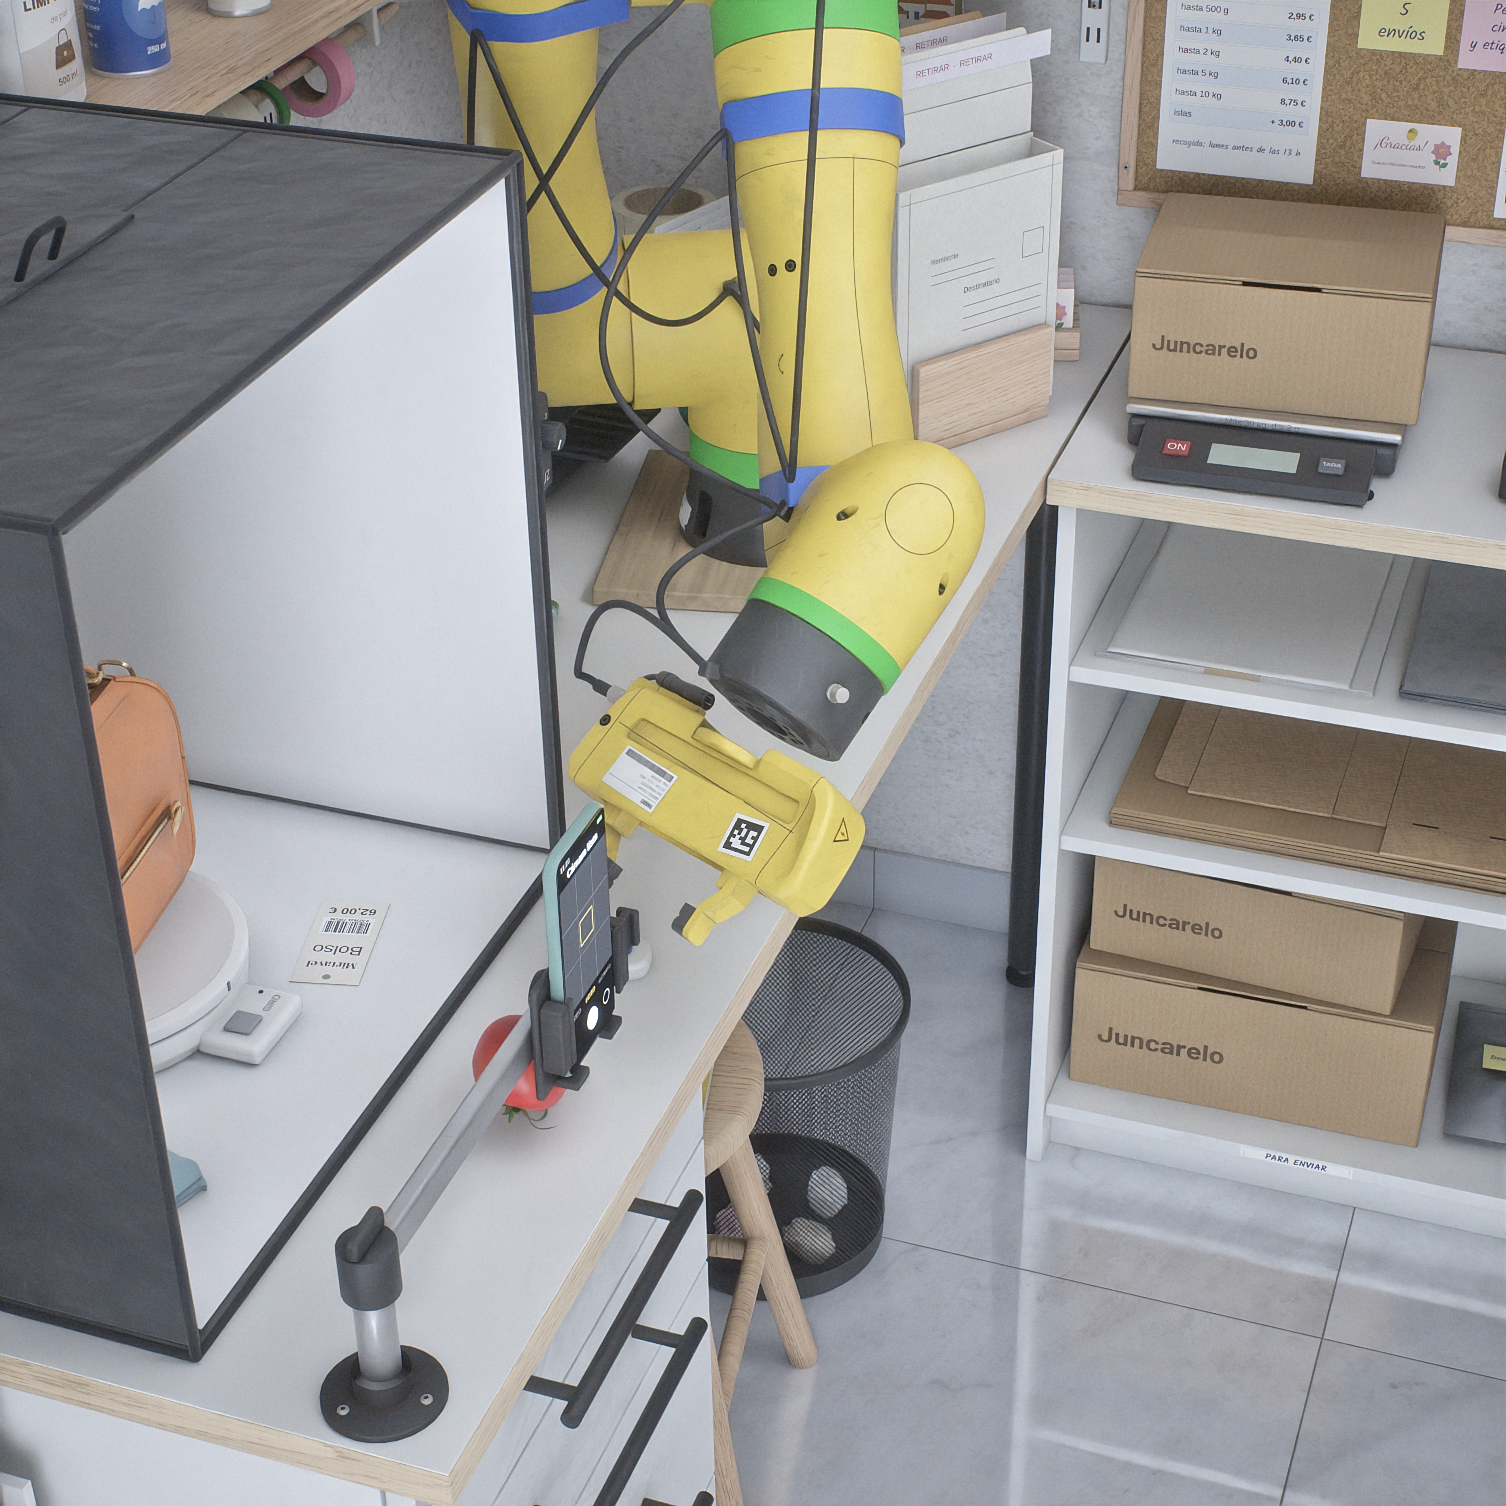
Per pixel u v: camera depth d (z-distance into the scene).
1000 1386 2.480
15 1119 1.389
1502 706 2.344
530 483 1.677
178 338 1.351
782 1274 2.417
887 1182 2.721
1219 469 2.289
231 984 1.653
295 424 1.715
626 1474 1.616
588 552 2.219
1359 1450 2.407
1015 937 2.963
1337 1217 2.666
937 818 3.041
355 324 1.660
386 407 1.684
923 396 2.325
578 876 1.496
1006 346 2.357
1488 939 2.839
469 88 1.813
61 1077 1.360
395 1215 1.387
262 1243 1.505
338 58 2.174
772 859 1.554
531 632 1.736
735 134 1.736
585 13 1.782
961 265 2.303
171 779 1.695
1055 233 2.351
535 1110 1.586
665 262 2.060
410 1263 1.502
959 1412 2.454
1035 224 2.333
